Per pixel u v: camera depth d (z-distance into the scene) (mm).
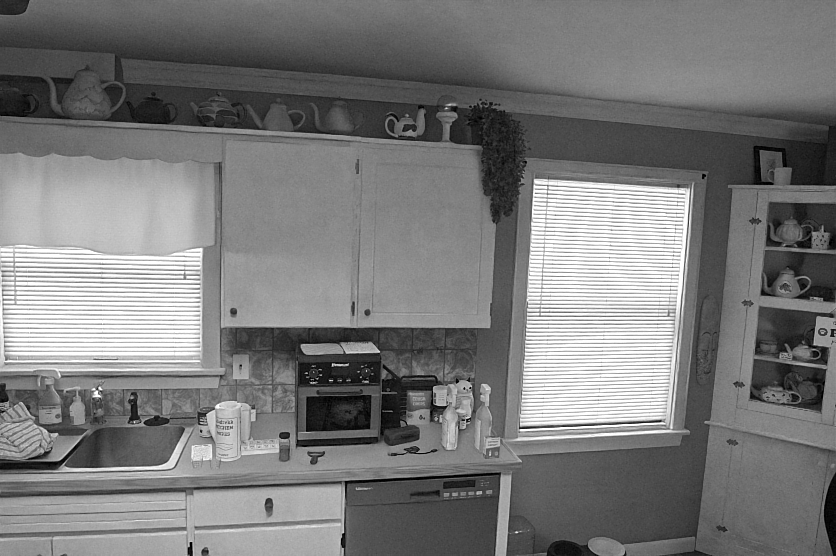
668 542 3196
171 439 2433
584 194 2889
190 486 1980
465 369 2830
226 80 2456
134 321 2514
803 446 2907
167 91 2425
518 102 2731
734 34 1741
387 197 2344
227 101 2230
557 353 2953
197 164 2393
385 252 2367
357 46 2076
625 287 2994
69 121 2057
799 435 2916
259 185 2236
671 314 3070
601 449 3031
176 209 2413
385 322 2399
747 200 3003
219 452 2115
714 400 3154
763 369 3204
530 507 2999
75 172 2305
